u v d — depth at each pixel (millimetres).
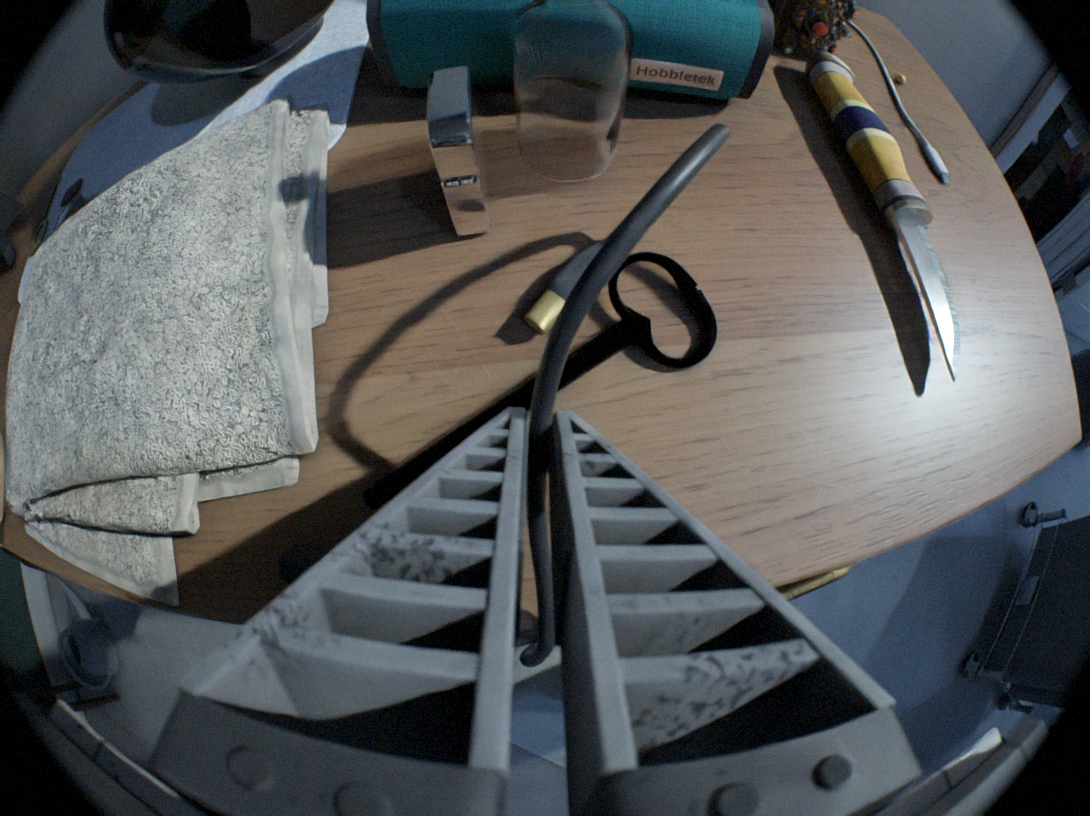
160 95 218
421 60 166
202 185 152
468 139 125
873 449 153
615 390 160
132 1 71
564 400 159
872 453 153
